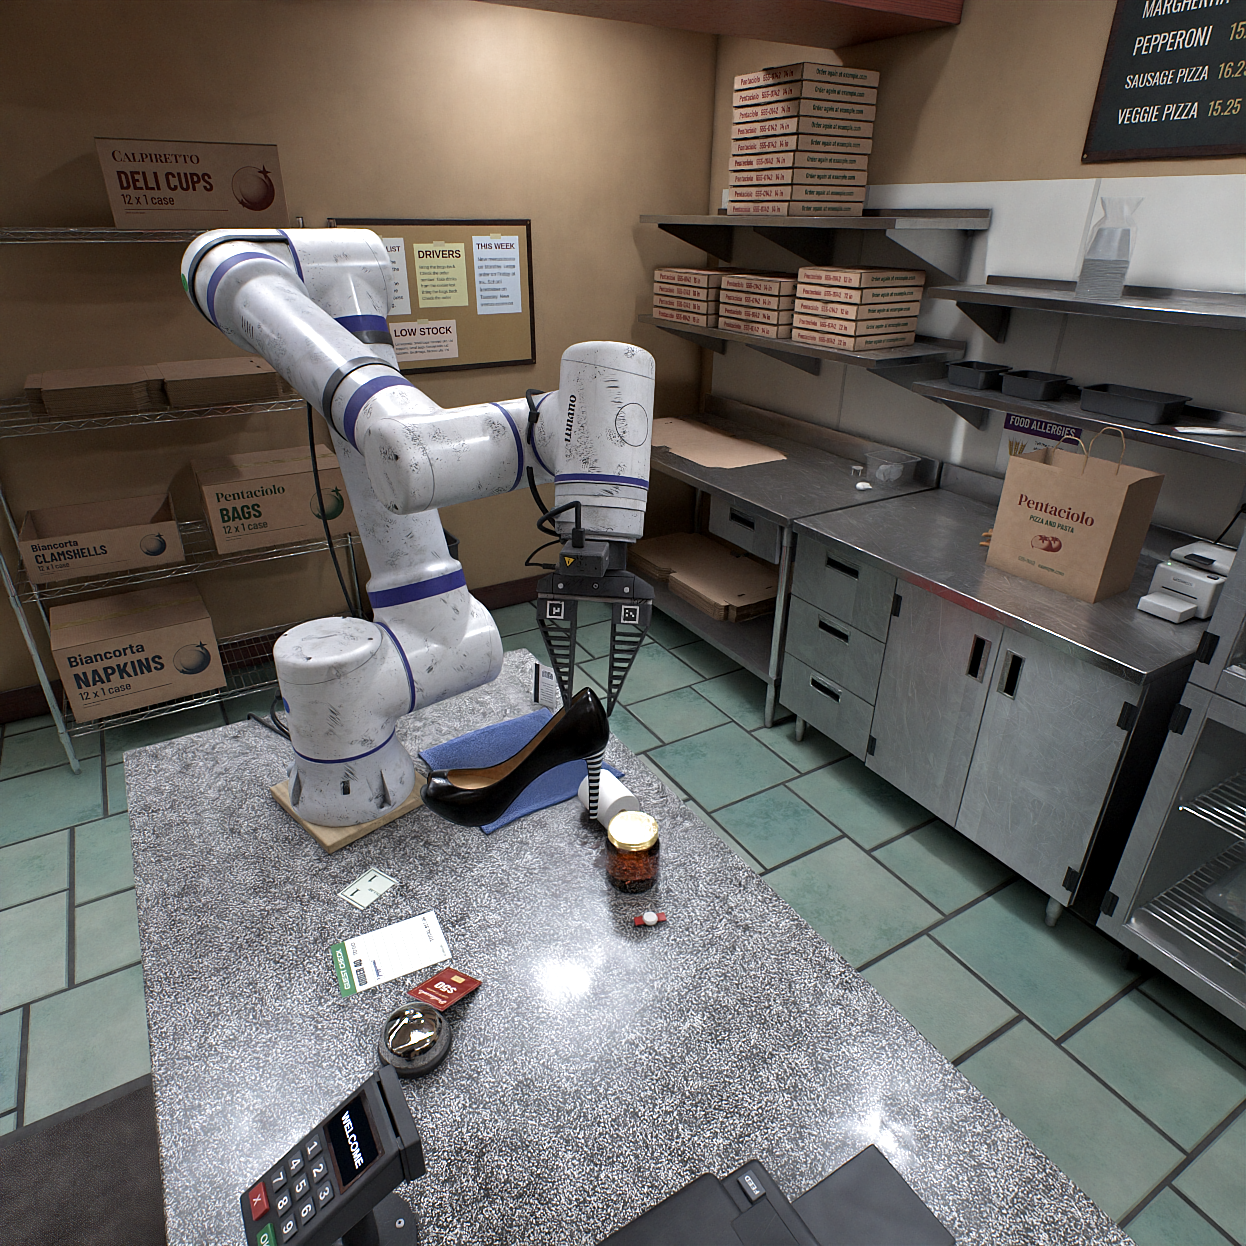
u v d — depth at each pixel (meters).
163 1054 0.946
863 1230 0.754
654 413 4.230
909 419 3.201
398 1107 0.711
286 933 1.106
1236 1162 1.768
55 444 2.959
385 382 0.886
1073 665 2.035
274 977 1.042
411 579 1.270
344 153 3.065
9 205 2.643
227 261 1.075
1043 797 2.198
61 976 2.171
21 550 2.650
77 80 2.609
